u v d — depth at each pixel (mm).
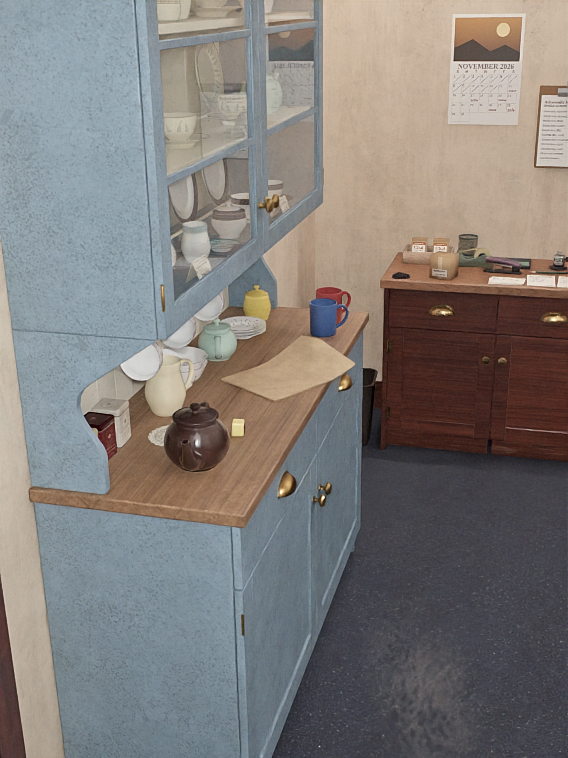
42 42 1666
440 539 3447
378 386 4495
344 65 4030
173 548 1979
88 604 2090
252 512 1942
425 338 3903
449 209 4132
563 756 2464
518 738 2526
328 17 3978
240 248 2228
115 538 2007
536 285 3713
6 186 1782
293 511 2355
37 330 1876
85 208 1757
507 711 2621
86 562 2050
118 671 2137
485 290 3739
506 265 3878
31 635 2079
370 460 4037
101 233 1766
